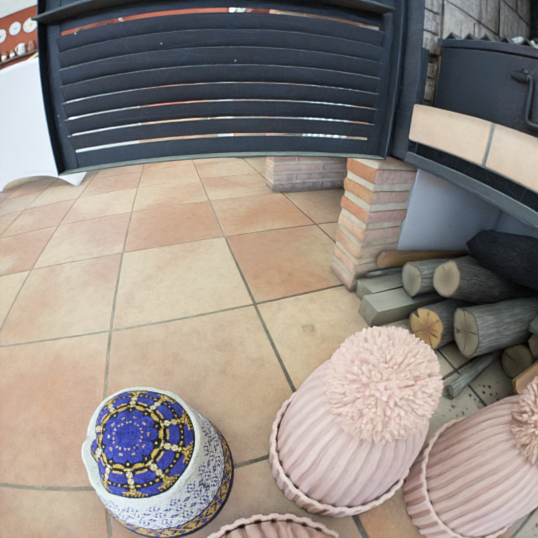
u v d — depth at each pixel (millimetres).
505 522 141
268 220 972
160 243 833
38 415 351
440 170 353
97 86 290
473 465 194
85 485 276
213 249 807
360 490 214
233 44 297
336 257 684
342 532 248
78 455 312
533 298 394
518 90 220
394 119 411
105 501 233
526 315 364
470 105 302
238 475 321
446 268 462
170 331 543
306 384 288
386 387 172
